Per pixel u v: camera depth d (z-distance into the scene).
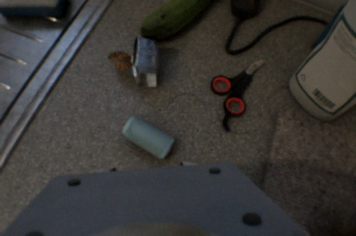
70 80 0.404
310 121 0.395
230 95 0.406
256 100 0.414
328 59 0.330
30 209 0.107
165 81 0.416
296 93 0.407
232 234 0.085
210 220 0.094
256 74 0.433
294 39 0.467
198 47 0.446
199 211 0.101
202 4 0.448
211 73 0.427
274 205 0.103
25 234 0.088
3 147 0.353
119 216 0.100
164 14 0.408
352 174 0.368
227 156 0.375
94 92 0.399
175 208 0.104
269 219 0.093
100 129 0.377
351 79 0.317
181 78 0.420
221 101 0.409
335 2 0.485
